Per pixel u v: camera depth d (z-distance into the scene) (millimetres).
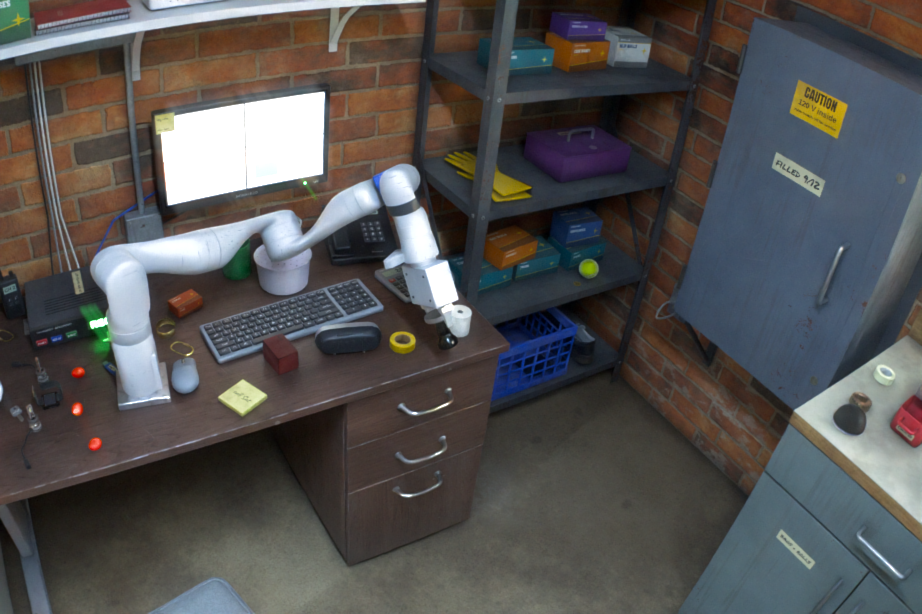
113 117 1593
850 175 1504
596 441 2549
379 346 1697
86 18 1239
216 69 1679
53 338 1533
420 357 1681
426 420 1785
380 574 2011
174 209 1745
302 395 1535
